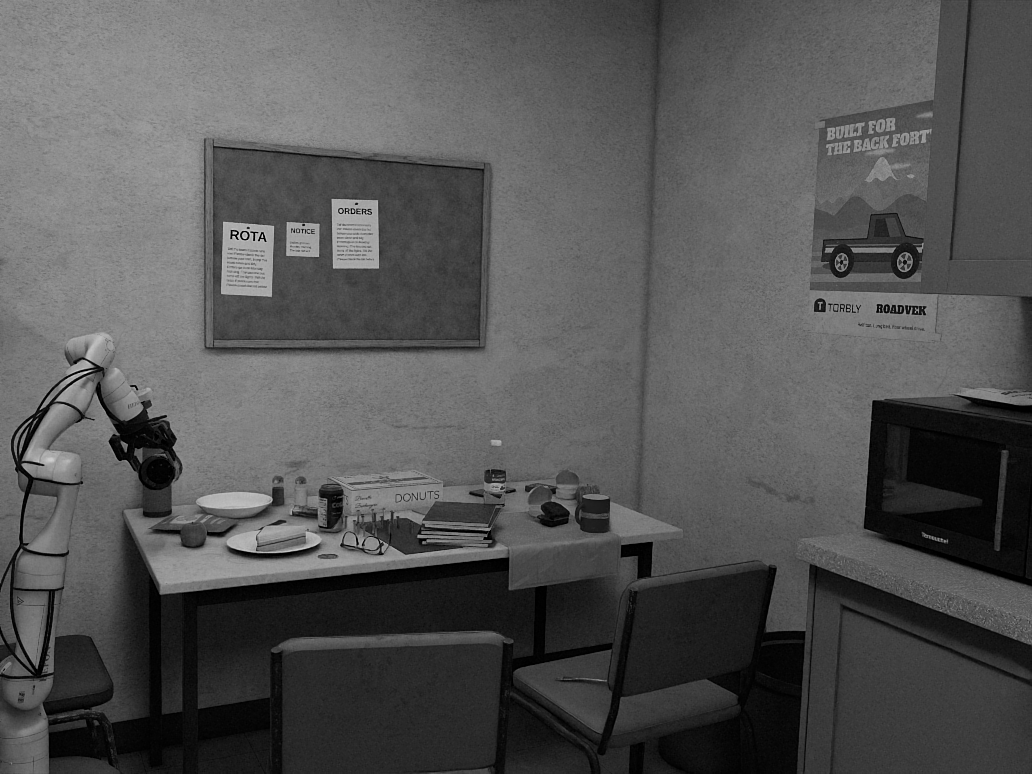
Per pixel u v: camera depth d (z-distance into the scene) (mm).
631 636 2104
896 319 2621
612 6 3449
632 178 3557
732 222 3206
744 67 3140
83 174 2762
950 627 1786
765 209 3066
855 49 2731
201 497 2871
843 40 2769
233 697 3105
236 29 2902
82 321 2799
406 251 3190
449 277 3266
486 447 3408
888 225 2639
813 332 2894
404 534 2678
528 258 3405
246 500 2936
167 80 2833
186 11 2837
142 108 2812
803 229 2922
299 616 3173
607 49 3458
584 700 2318
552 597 3590
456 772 1959
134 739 2979
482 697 1771
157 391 2909
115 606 2919
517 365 3429
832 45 2806
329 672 1703
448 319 3280
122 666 2945
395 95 3136
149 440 2298
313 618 3195
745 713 2395
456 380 3332
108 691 2328
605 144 3493
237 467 3036
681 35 3426
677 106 3454
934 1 2498
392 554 2489
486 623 3480
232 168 2924
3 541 2768
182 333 2923
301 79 3001
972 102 2040
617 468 3658
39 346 2757
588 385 3565
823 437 2867
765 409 3084
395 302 3192
